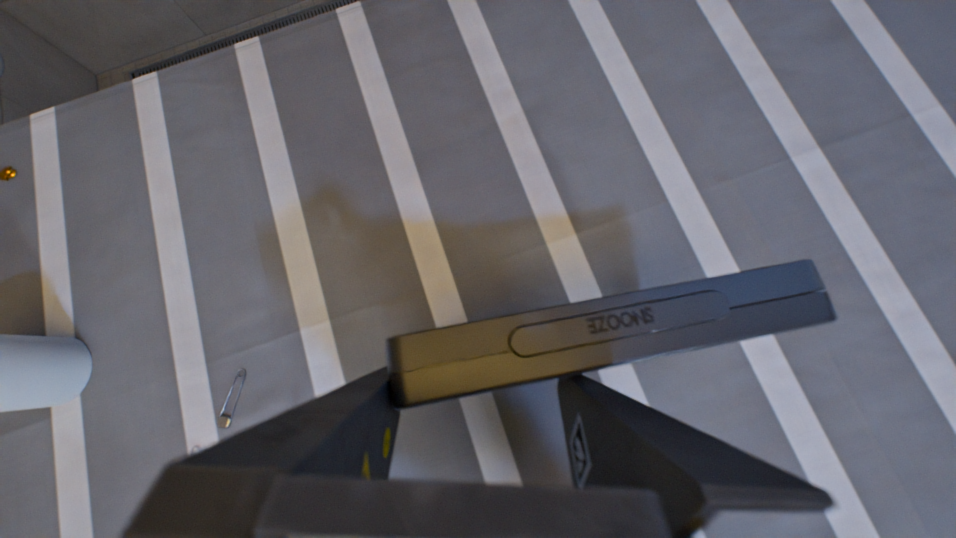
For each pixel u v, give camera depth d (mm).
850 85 296
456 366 122
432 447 261
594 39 321
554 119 308
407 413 267
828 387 252
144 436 276
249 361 282
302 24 346
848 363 254
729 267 273
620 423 90
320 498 51
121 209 318
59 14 1268
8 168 332
